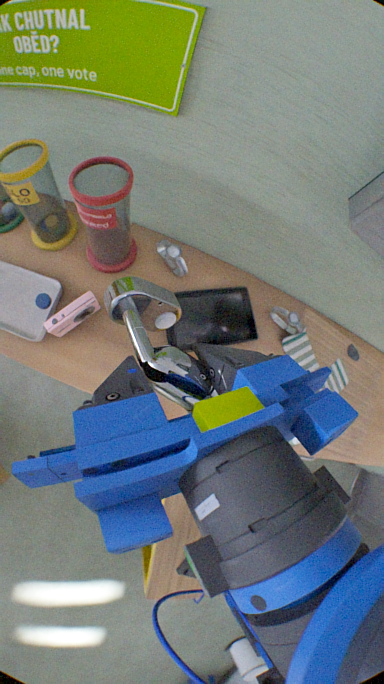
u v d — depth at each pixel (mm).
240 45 106
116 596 901
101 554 950
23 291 367
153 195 354
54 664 567
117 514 80
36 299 362
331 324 538
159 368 154
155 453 87
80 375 380
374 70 82
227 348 170
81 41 108
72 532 937
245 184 277
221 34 99
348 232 279
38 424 1002
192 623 957
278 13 68
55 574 842
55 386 1056
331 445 486
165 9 78
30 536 863
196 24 91
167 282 444
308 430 102
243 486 70
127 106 196
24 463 78
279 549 50
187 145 241
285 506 62
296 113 157
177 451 94
